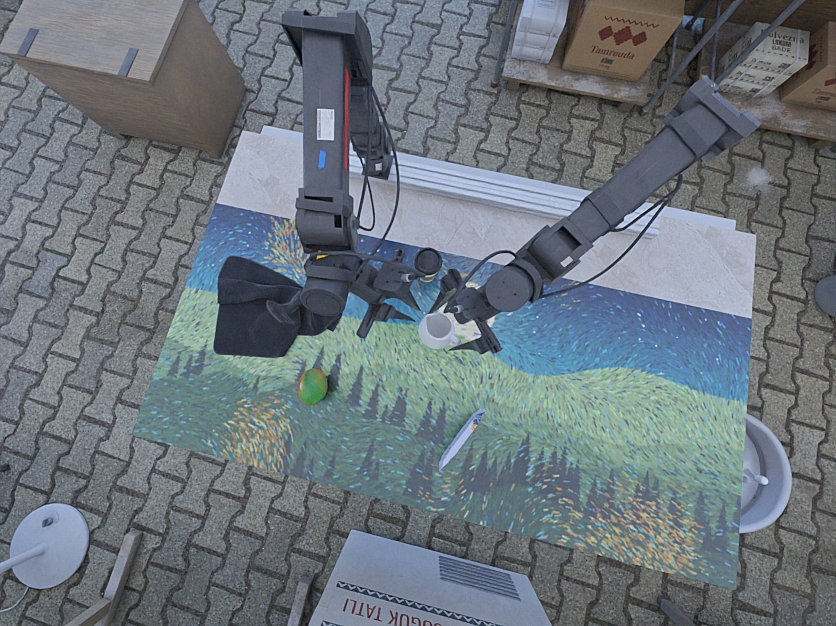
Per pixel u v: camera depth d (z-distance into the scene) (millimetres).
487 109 1742
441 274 824
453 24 1836
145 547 1394
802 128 1604
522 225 845
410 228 847
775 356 1501
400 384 778
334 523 1403
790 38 1462
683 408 762
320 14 1858
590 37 1503
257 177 877
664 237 835
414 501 734
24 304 1585
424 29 1833
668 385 771
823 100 1579
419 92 1766
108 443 1469
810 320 1527
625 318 799
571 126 1720
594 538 717
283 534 1397
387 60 1800
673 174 406
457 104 1750
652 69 1770
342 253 422
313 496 1423
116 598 1336
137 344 1545
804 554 1360
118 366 1528
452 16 1845
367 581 1030
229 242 845
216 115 1591
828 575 1349
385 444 755
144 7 1289
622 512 725
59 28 1276
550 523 723
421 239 842
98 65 1244
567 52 1621
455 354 789
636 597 1341
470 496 734
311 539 1392
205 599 1360
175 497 1428
